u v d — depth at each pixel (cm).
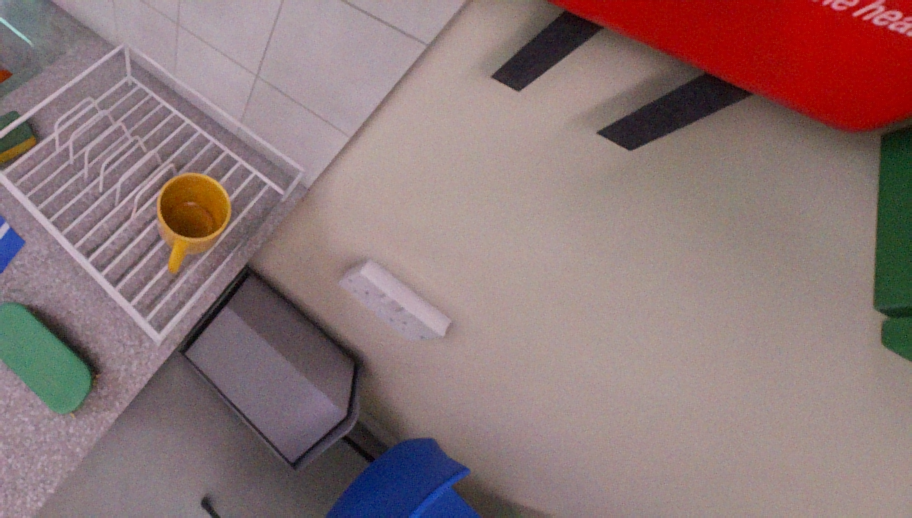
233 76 55.2
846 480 33.7
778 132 23.5
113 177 61.2
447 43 33.2
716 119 25.0
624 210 32.1
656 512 53.8
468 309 53.7
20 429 45.2
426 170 43.4
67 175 61.3
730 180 26.4
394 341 74.7
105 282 43.2
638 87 26.6
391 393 92.7
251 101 56.0
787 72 19.4
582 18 24.7
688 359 36.5
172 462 117.4
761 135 24.0
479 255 46.0
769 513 41.3
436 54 34.5
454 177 41.4
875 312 25.6
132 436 120.5
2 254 55.0
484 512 101.1
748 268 28.8
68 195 59.6
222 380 87.2
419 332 60.3
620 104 27.8
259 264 98.1
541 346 48.6
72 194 59.7
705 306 32.5
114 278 53.6
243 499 113.4
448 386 71.4
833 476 34.3
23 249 55.5
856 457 32.0
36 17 78.2
